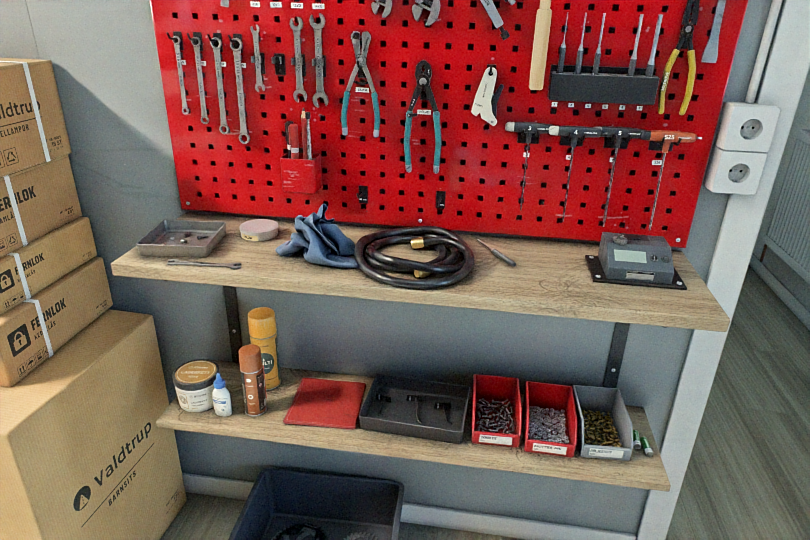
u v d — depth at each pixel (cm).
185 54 122.1
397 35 114.3
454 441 129.5
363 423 132.5
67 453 124.2
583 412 138.8
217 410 136.1
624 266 109.8
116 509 142.9
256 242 124.1
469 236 130.2
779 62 107.1
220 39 119.5
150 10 121.1
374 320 144.9
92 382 129.4
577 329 137.6
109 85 129.3
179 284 149.0
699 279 112.9
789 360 254.6
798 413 221.9
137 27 123.0
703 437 208.3
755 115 108.0
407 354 147.7
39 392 119.5
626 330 135.4
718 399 228.4
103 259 149.2
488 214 127.0
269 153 128.5
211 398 138.0
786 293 301.5
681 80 110.3
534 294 105.5
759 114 107.9
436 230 125.2
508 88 115.4
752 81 109.1
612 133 114.0
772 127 108.5
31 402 116.6
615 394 138.3
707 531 171.5
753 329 277.9
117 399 138.6
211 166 131.9
